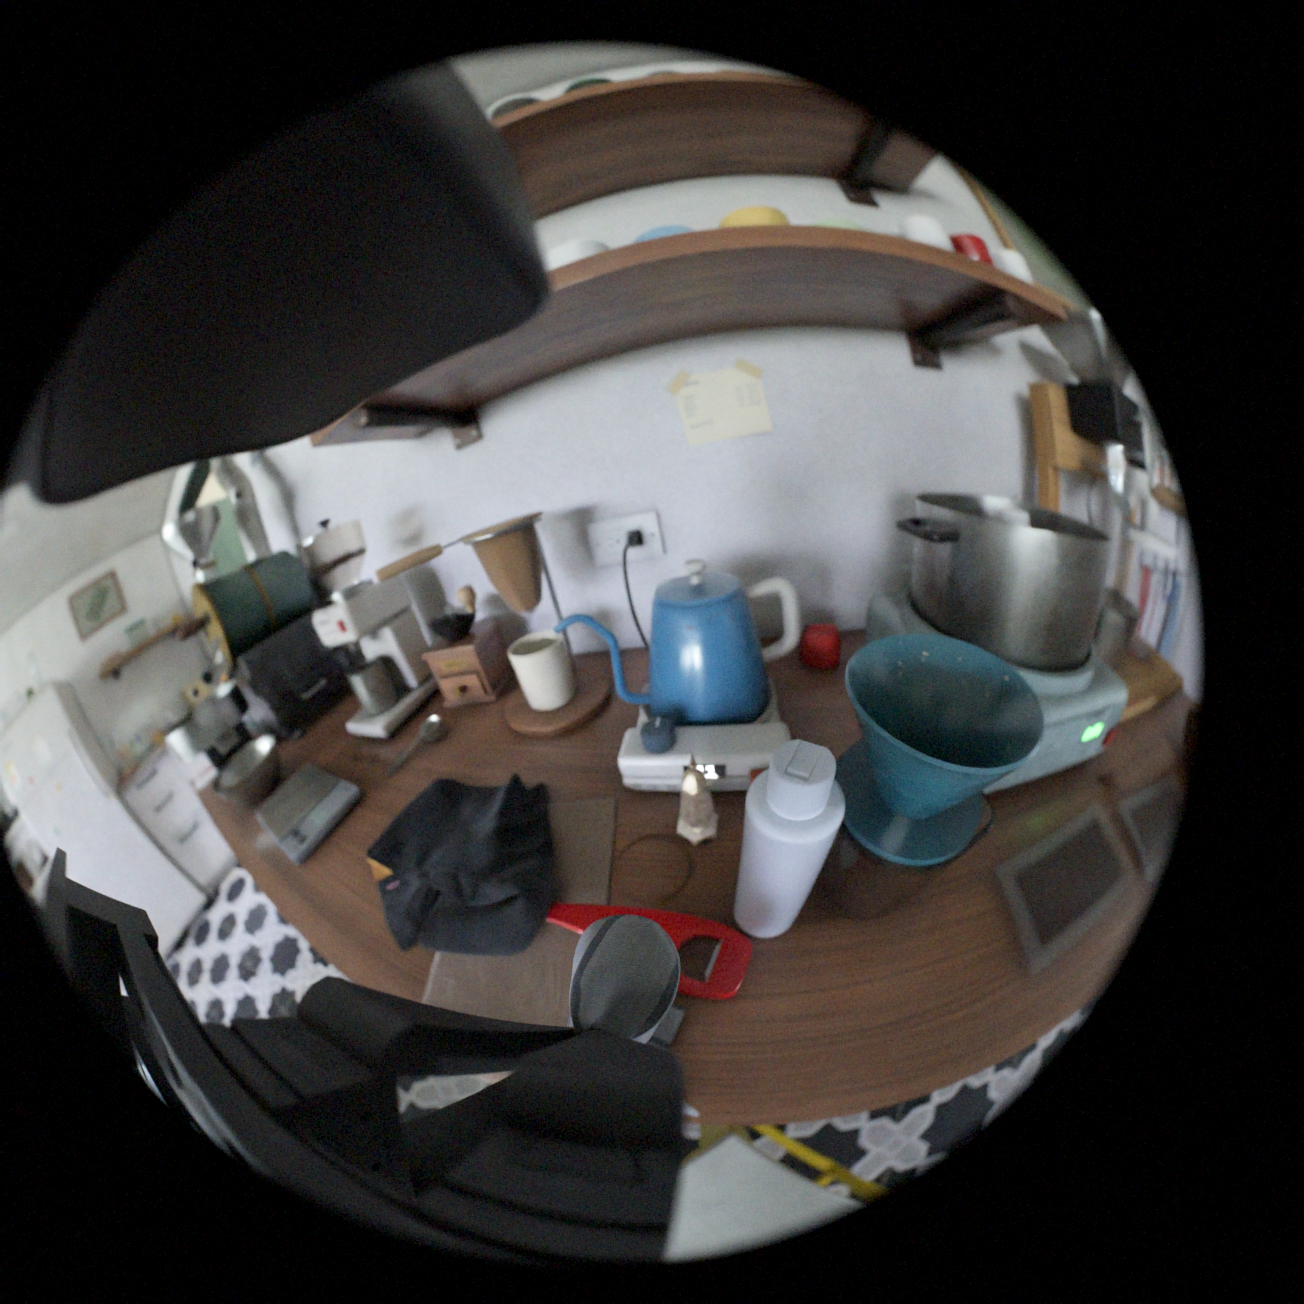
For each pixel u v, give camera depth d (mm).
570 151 133
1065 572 99
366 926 244
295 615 727
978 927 100
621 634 642
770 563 501
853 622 498
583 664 640
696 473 469
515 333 278
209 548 511
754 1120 67
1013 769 66
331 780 443
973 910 114
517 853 286
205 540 486
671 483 488
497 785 408
